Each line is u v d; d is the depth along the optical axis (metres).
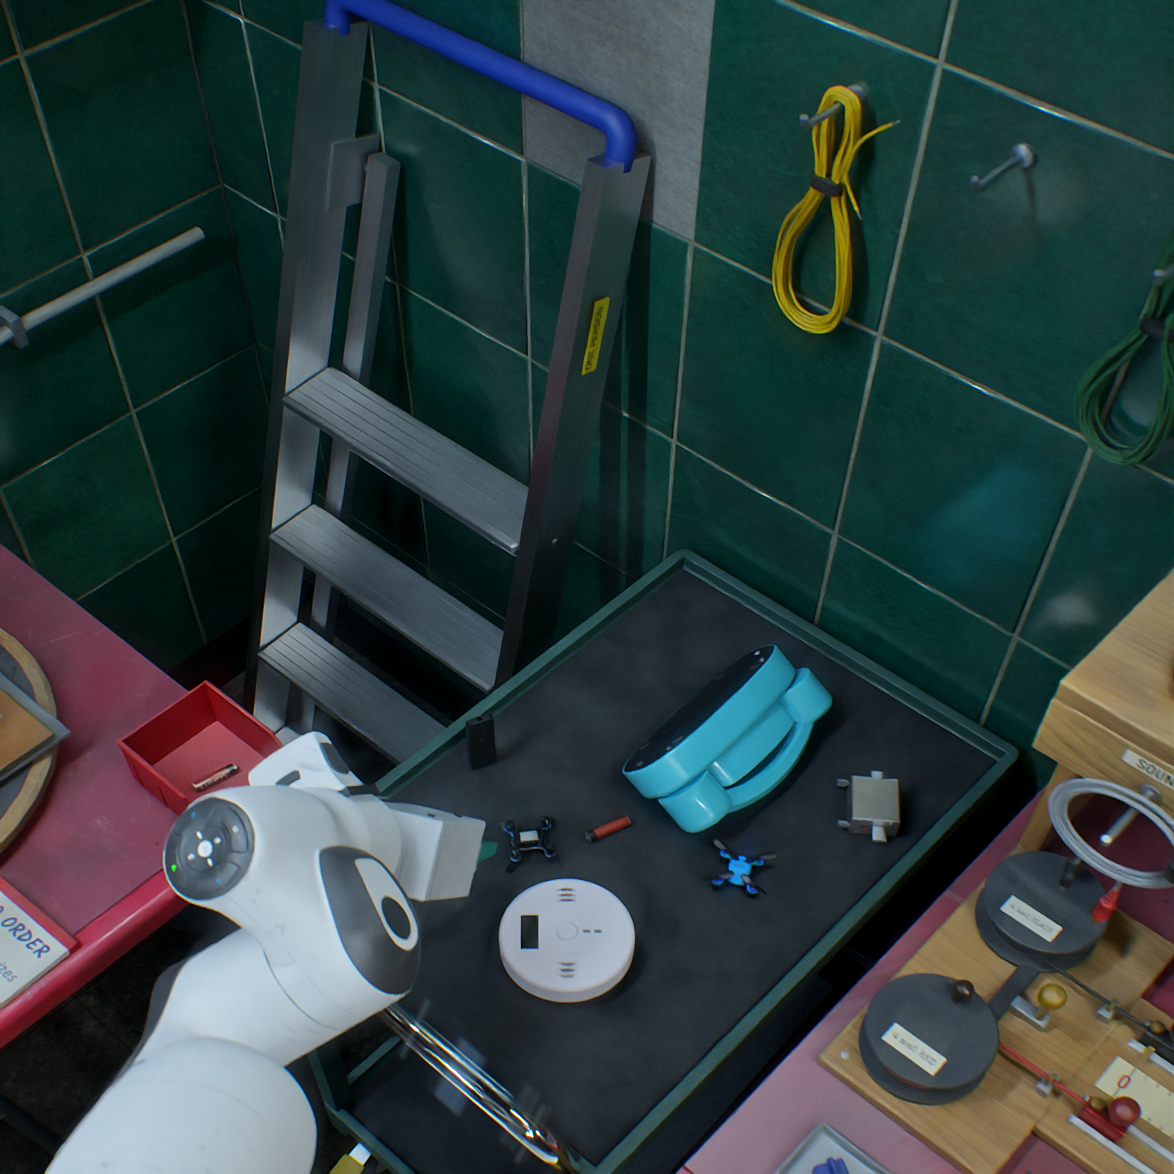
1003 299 1.199
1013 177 1.122
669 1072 1.313
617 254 1.408
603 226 1.367
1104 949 1.301
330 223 1.646
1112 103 1.032
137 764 1.437
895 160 1.184
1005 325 1.214
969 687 1.533
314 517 1.922
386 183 1.614
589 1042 1.330
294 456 1.851
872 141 1.187
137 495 2.121
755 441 1.516
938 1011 1.217
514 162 1.495
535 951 1.345
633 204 1.382
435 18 1.440
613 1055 1.322
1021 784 1.576
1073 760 1.087
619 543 1.807
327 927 0.972
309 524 1.915
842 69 1.164
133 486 2.104
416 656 2.449
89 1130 0.727
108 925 1.382
